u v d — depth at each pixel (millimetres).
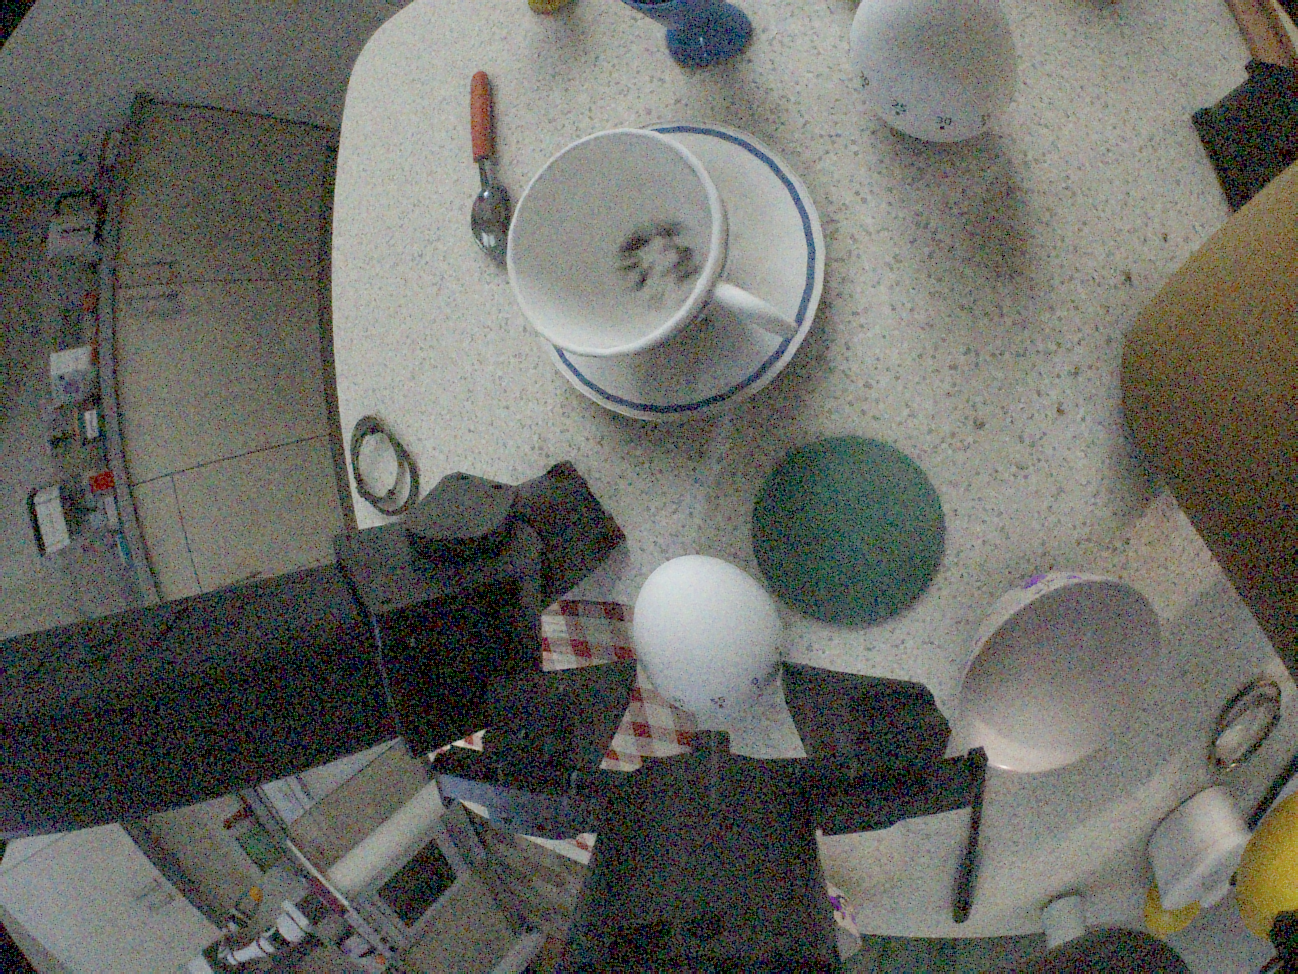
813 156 168
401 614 115
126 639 72
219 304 915
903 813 105
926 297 166
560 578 208
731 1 153
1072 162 119
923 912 236
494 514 160
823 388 194
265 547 1142
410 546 149
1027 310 149
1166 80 71
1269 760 89
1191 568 130
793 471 202
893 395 183
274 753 94
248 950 591
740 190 172
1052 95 111
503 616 142
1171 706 140
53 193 415
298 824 1098
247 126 805
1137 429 121
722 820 81
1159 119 85
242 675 87
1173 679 139
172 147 603
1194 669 132
